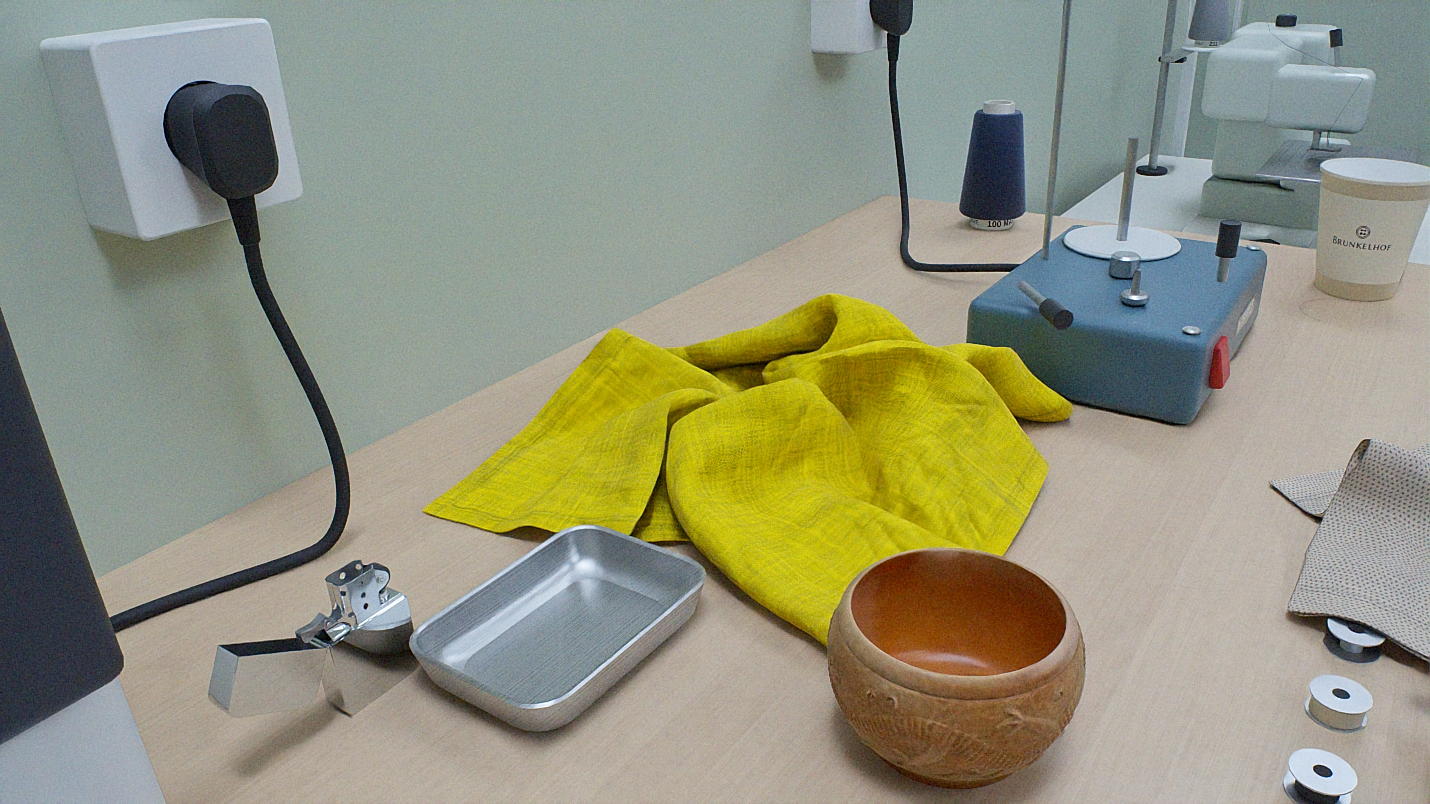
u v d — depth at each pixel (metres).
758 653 0.424
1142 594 0.448
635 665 0.411
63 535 0.173
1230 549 0.476
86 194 0.445
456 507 0.537
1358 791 0.342
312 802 0.359
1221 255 0.607
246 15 0.493
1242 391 0.627
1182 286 0.638
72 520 0.175
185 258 0.495
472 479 0.563
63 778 0.194
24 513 0.167
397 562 0.495
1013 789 0.352
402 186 0.591
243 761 0.378
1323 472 0.531
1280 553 0.471
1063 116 1.517
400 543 0.510
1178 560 0.470
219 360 0.522
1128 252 0.658
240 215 0.447
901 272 0.857
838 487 0.534
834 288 0.827
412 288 0.613
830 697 0.398
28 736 0.186
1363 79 1.164
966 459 0.511
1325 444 0.562
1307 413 0.597
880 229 0.973
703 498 0.481
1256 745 0.364
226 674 0.352
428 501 0.547
